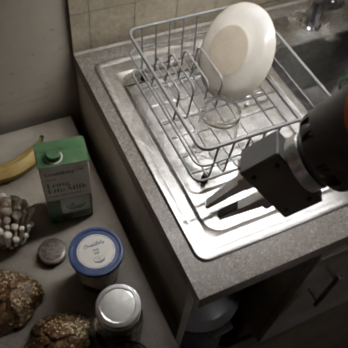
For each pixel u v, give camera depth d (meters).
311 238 0.854
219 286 0.788
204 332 1.307
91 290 0.922
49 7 0.962
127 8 1.033
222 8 1.003
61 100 1.170
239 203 0.621
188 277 0.792
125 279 0.962
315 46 1.184
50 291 0.935
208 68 0.981
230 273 0.803
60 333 0.848
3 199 0.959
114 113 0.981
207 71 0.984
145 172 0.904
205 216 0.866
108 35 1.067
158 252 0.923
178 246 0.823
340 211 0.892
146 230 0.956
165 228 0.840
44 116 1.187
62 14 0.988
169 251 0.848
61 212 0.992
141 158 0.922
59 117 1.212
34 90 1.110
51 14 0.976
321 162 0.502
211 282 0.791
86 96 1.081
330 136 0.490
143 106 1.004
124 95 1.008
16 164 1.051
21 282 0.907
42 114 1.179
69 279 0.952
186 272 0.797
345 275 1.279
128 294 0.805
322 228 0.867
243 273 0.805
